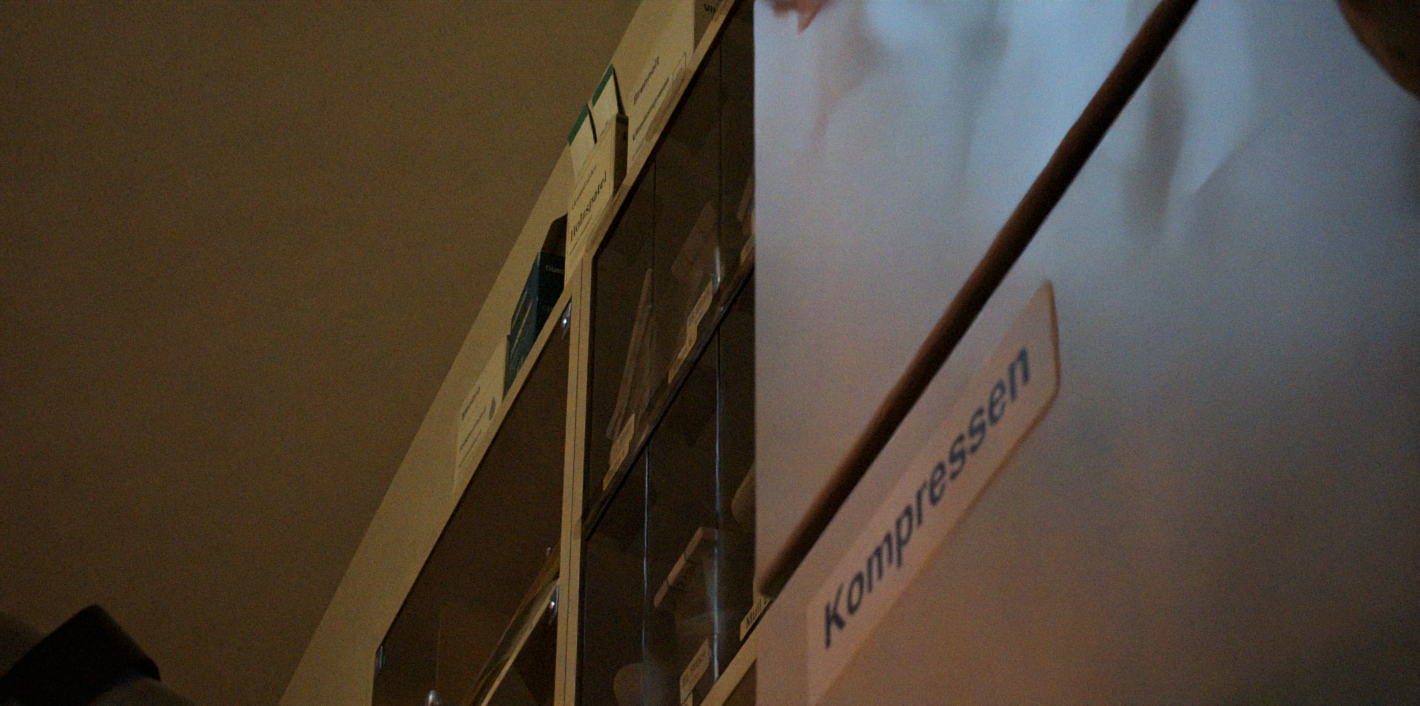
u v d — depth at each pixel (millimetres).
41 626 3650
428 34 2892
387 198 3066
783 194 450
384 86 2946
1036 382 343
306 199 3068
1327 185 287
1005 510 343
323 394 3304
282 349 3247
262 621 3632
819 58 449
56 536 3509
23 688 482
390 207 3077
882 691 365
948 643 349
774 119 464
